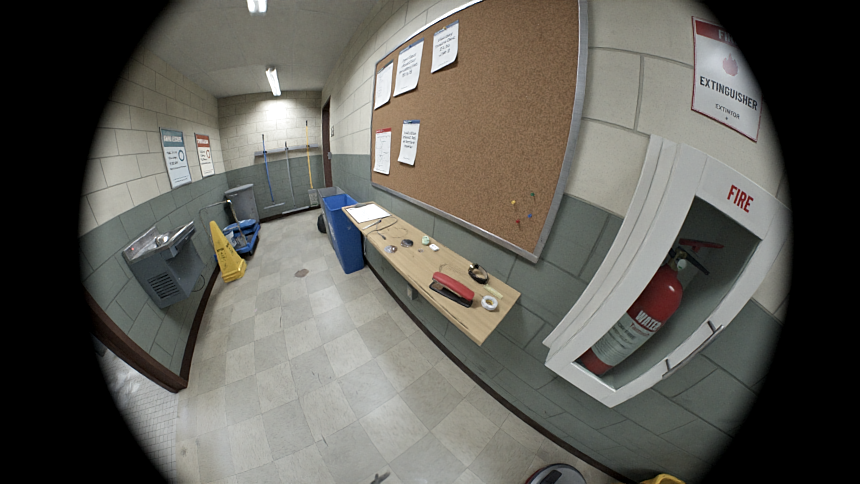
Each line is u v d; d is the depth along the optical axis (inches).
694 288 5.21
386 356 40.26
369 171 46.59
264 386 22.35
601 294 11.42
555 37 7.62
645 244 6.79
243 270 53.01
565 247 15.40
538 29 8.14
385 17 21.75
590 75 7.73
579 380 11.89
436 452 20.30
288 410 20.42
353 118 47.87
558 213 15.16
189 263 20.58
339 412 24.58
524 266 19.88
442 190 26.42
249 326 34.27
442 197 26.87
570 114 10.64
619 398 7.85
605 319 9.80
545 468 13.26
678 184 4.07
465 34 13.55
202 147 33.94
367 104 38.25
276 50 28.54
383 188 40.81
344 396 28.28
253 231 69.32
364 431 22.29
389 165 36.29
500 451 19.77
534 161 15.09
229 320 32.13
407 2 16.14
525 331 21.72
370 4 21.51
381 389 31.99
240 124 57.67
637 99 5.65
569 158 12.19
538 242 17.12
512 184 17.83
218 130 46.74
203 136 32.86
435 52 17.84
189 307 21.44
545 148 13.76
